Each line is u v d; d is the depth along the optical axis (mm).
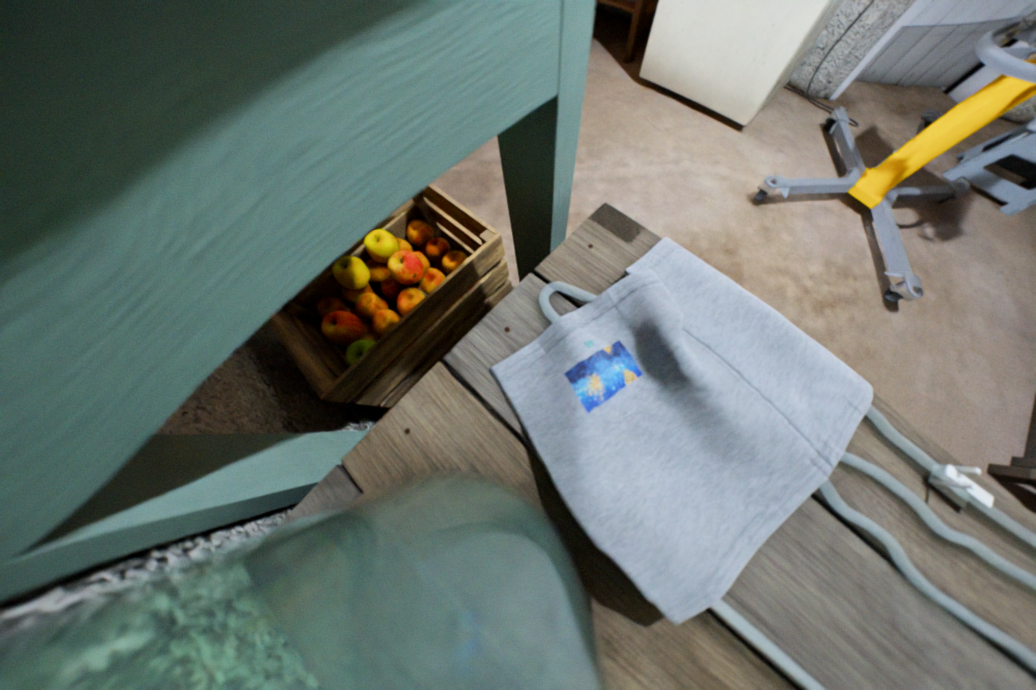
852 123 1177
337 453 387
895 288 806
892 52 1137
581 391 228
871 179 882
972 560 187
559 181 289
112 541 137
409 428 249
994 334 793
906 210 985
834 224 967
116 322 88
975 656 168
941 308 835
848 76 1125
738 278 902
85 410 94
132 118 64
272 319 488
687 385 228
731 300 262
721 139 1134
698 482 219
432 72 124
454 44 122
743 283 895
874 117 1196
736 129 1156
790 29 772
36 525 104
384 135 129
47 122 56
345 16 86
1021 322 803
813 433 217
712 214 994
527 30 143
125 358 97
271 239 120
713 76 1040
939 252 913
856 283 880
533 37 149
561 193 310
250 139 90
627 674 181
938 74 1208
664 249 289
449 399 256
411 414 253
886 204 877
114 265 79
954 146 1119
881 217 875
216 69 71
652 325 241
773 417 222
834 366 236
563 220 365
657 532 183
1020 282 856
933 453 217
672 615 172
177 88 67
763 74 919
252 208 106
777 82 968
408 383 639
